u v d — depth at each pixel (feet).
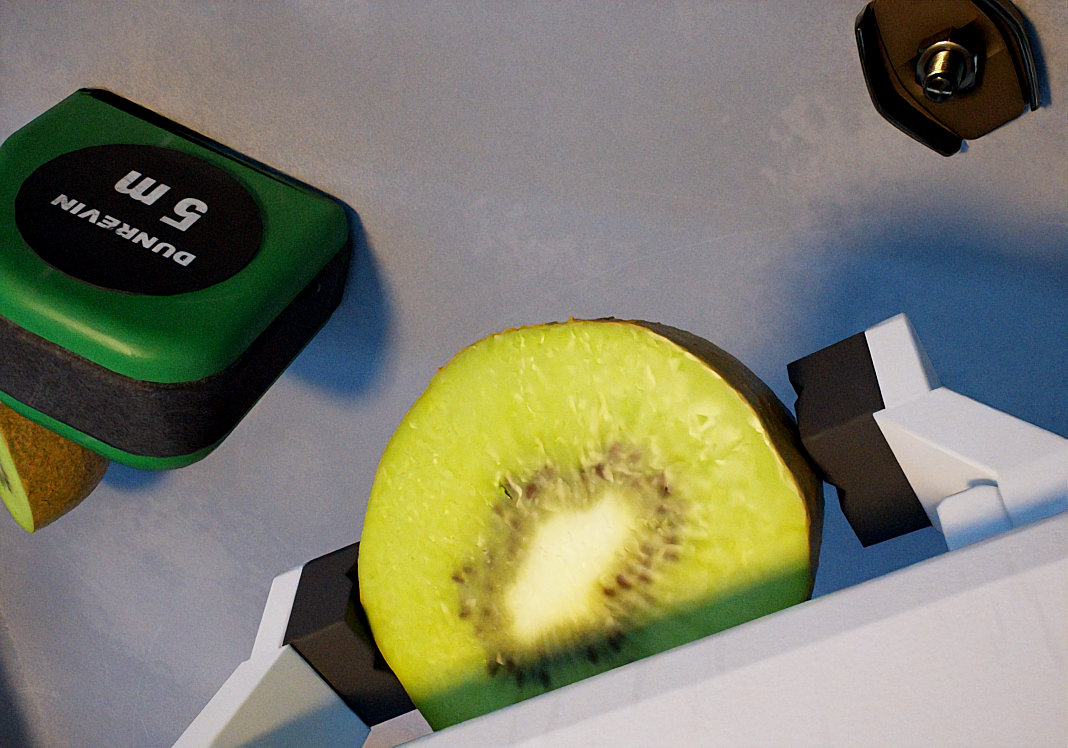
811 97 0.805
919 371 0.453
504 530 0.501
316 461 1.165
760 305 0.904
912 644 0.330
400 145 0.937
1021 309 0.835
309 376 1.107
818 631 0.350
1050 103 0.755
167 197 0.922
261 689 0.520
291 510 1.217
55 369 0.845
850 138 0.811
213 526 1.275
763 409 0.459
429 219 0.966
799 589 0.454
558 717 0.377
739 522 0.459
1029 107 0.760
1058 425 0.873
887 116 0.760
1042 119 0.762
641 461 0.471
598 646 0.491
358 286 1.029
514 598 0.503
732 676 0.353
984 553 0.342
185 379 0.840
